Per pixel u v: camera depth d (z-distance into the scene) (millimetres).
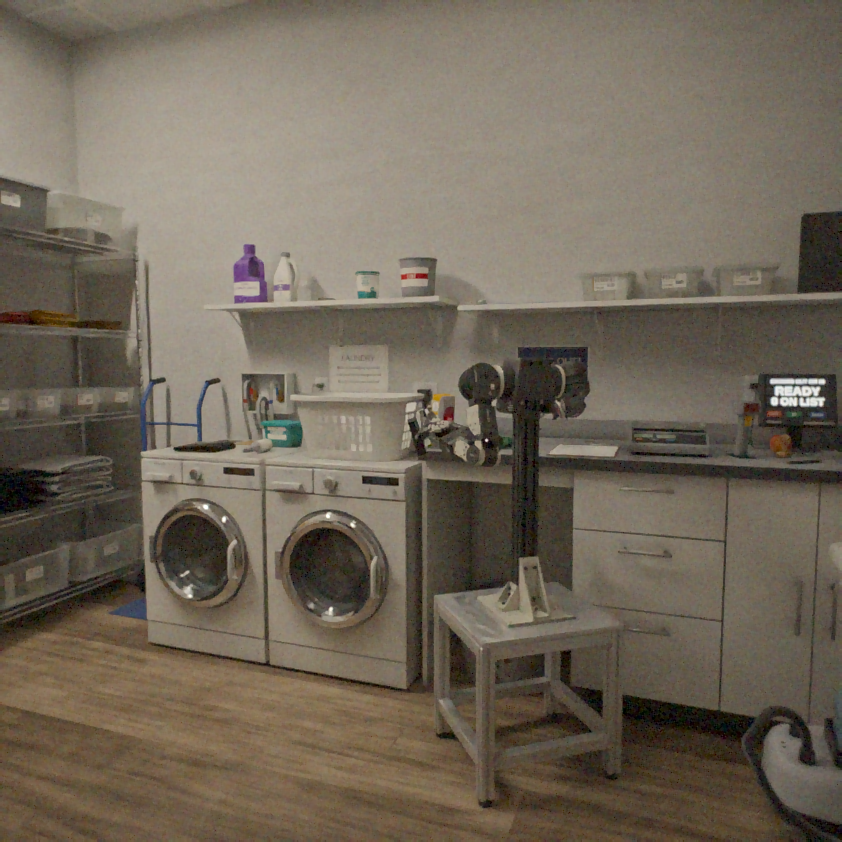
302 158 3252
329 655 2648
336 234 3222
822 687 2098
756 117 2559
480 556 3083
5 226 2866
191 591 2828
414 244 3086
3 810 1889
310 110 3216
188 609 2877
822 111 2483
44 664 2796
